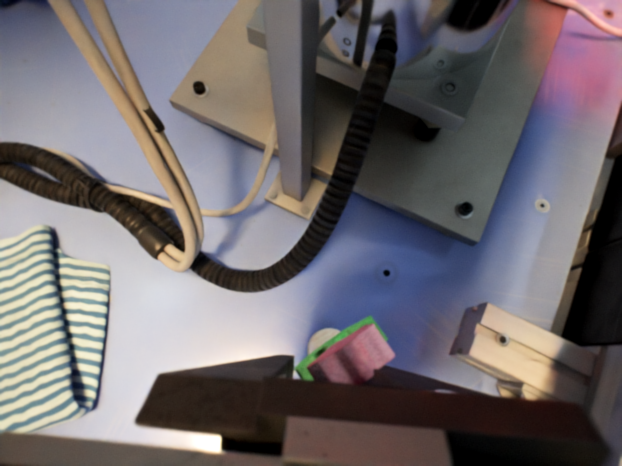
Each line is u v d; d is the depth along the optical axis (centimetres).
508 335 31.3
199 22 44.9
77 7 45.1
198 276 36.7
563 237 38.6
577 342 34.2
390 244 38.0
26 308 33.6
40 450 5.7
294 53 19.7
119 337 35.0
